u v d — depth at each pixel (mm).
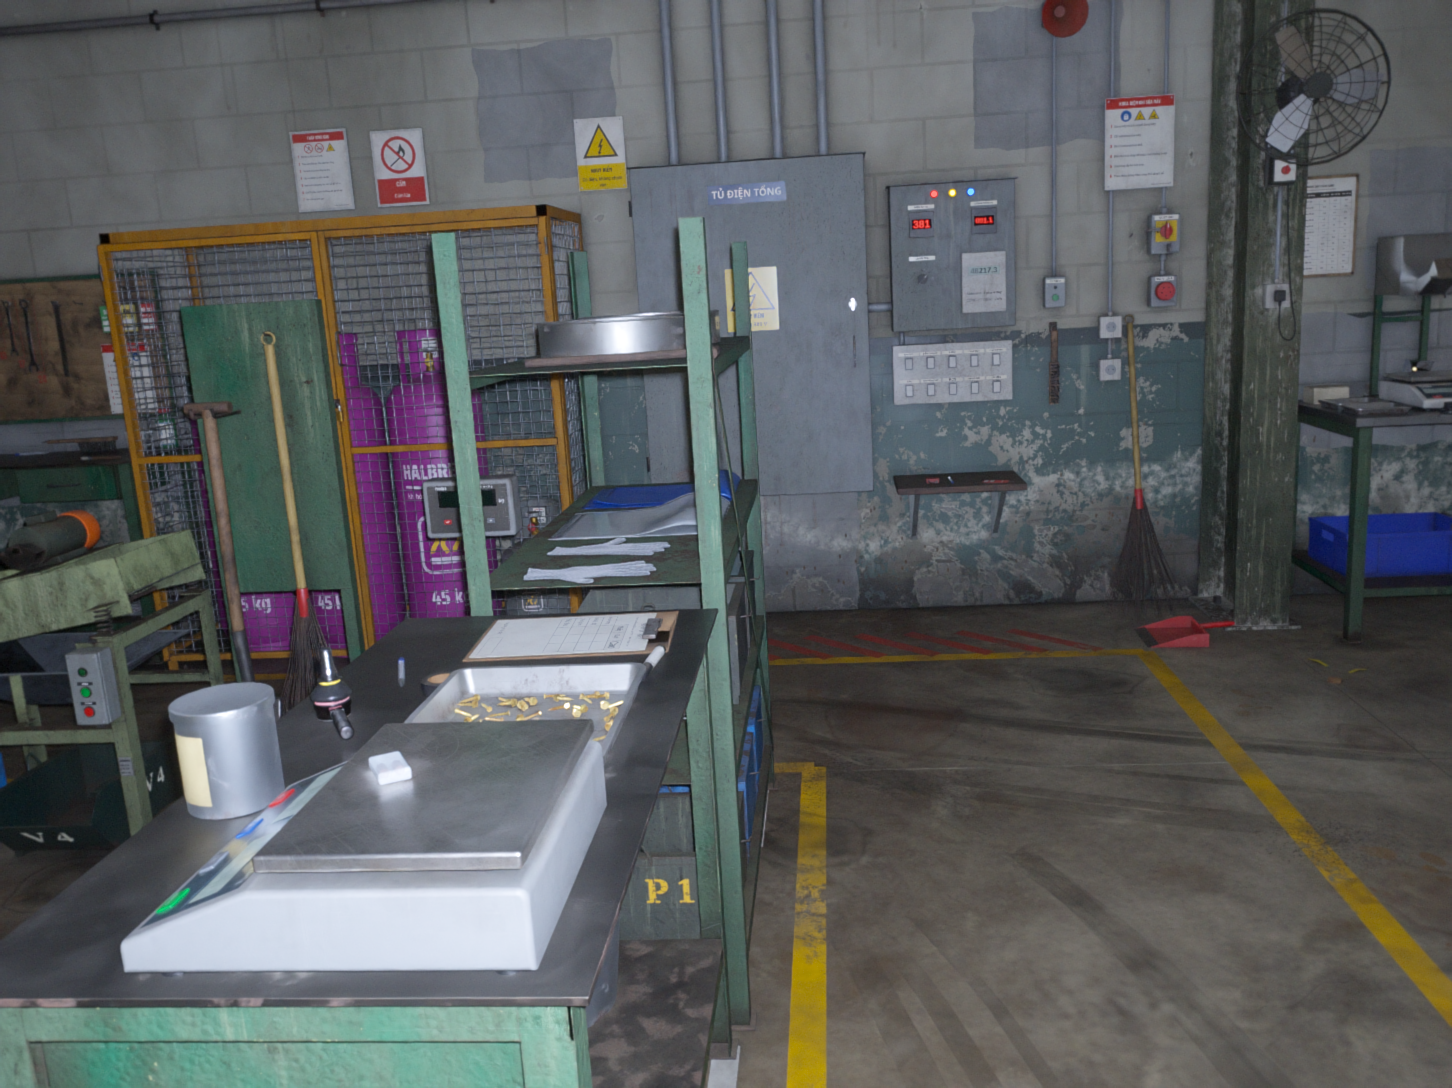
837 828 3053
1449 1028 2131
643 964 2087
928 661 4346
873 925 2583
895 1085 2065
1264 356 4305
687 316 1977
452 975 969
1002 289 4604
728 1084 2092
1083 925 2535
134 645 3300
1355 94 3854
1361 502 4176
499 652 1848
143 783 2982
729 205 4527
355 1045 1030
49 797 3307
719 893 2091
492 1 4686
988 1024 2218
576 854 1102
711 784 2049
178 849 1230
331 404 3221
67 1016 995
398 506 4750
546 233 4227
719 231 4551
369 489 4709
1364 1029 2142
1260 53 4093
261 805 1314
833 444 4689
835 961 2454
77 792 3428
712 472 2029
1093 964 2390
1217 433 4802
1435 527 4640
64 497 4772
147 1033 992
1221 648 4302
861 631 4769
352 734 1496
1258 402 4341
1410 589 4231
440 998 939
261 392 3212
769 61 4622
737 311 3077
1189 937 2467
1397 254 4422
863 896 2707
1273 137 3901
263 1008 977
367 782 1090
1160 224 4594
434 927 943
